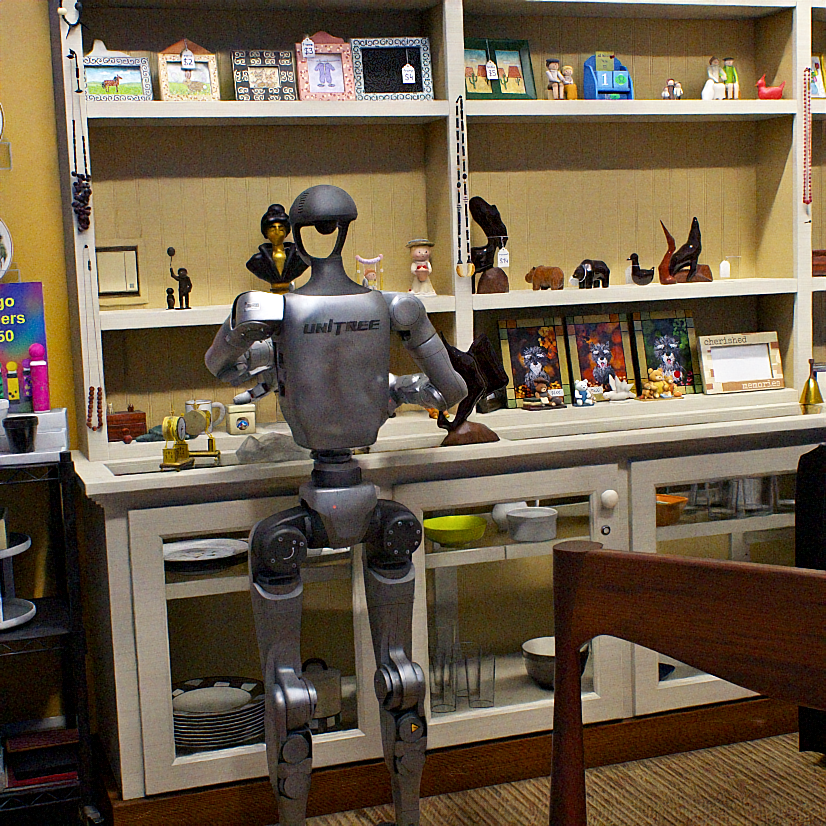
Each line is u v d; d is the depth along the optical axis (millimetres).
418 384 2826
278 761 2606
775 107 3463
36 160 3100
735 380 3567
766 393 3540
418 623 3020
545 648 3386
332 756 2986
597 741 3189
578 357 3474
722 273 3638
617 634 1556
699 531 3279
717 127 3643
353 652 3457
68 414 3180
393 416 3317
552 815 1600
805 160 3506
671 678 3343
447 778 3072
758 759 3207
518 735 3151
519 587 3590
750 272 3721
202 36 3180
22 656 3201
